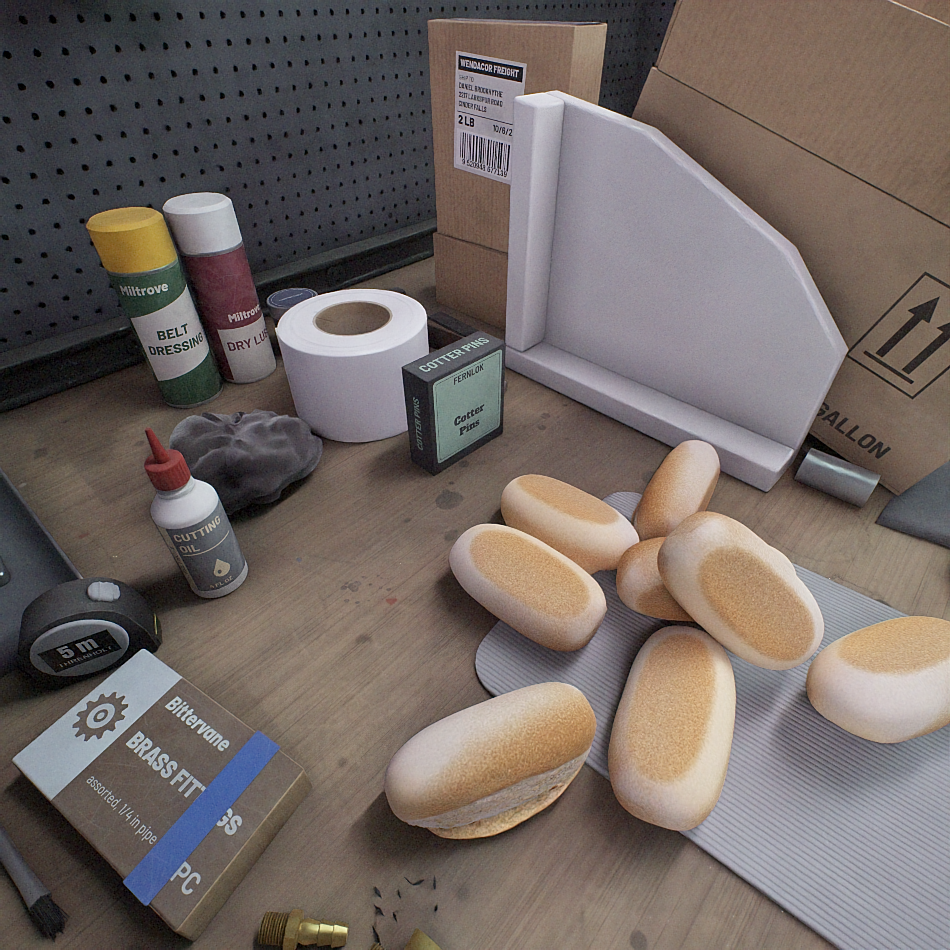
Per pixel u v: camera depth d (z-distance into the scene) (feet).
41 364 2.068
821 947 0.909
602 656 1.293
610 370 2.111
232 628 1.363
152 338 1.884
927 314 1.445
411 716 1.198
